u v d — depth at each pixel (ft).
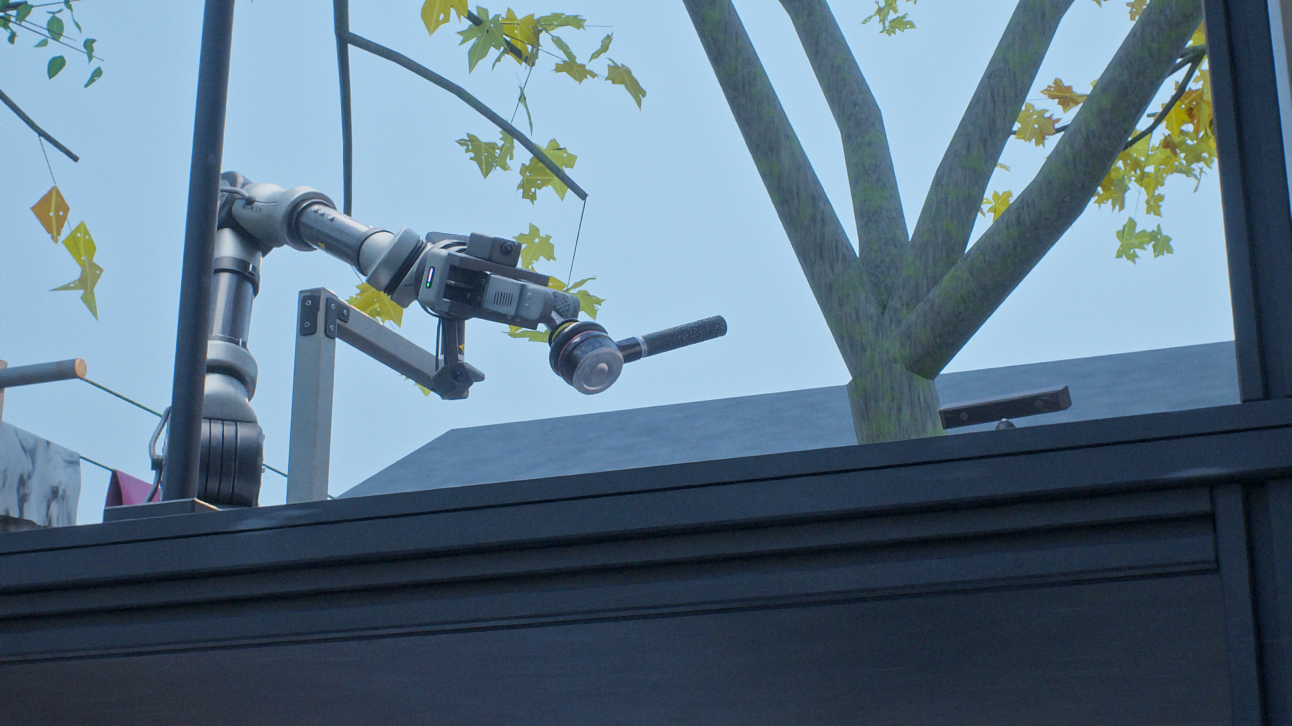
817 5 32.255
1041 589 3.102
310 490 6.777
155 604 3.594
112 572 3.605
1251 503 2.964
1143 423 2.996
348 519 3.453
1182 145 44.613
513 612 3.325
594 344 5.289
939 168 27.906
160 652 3.645
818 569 3.154
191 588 3.572
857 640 4.110
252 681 4.603
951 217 27.501
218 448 6.034
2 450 11.293
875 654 4.256
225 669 4.459
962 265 26.498
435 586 3.423
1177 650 4.220
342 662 4.366
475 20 28.556
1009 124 28.176
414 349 7.538
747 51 28.682
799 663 4.356
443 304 5.586
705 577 3.223
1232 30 3.156
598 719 5.103
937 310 26.517
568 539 3.303
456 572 3.386
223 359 6.286
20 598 3.704
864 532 3.144
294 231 6.430
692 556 3.238
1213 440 2.953
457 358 5.853
